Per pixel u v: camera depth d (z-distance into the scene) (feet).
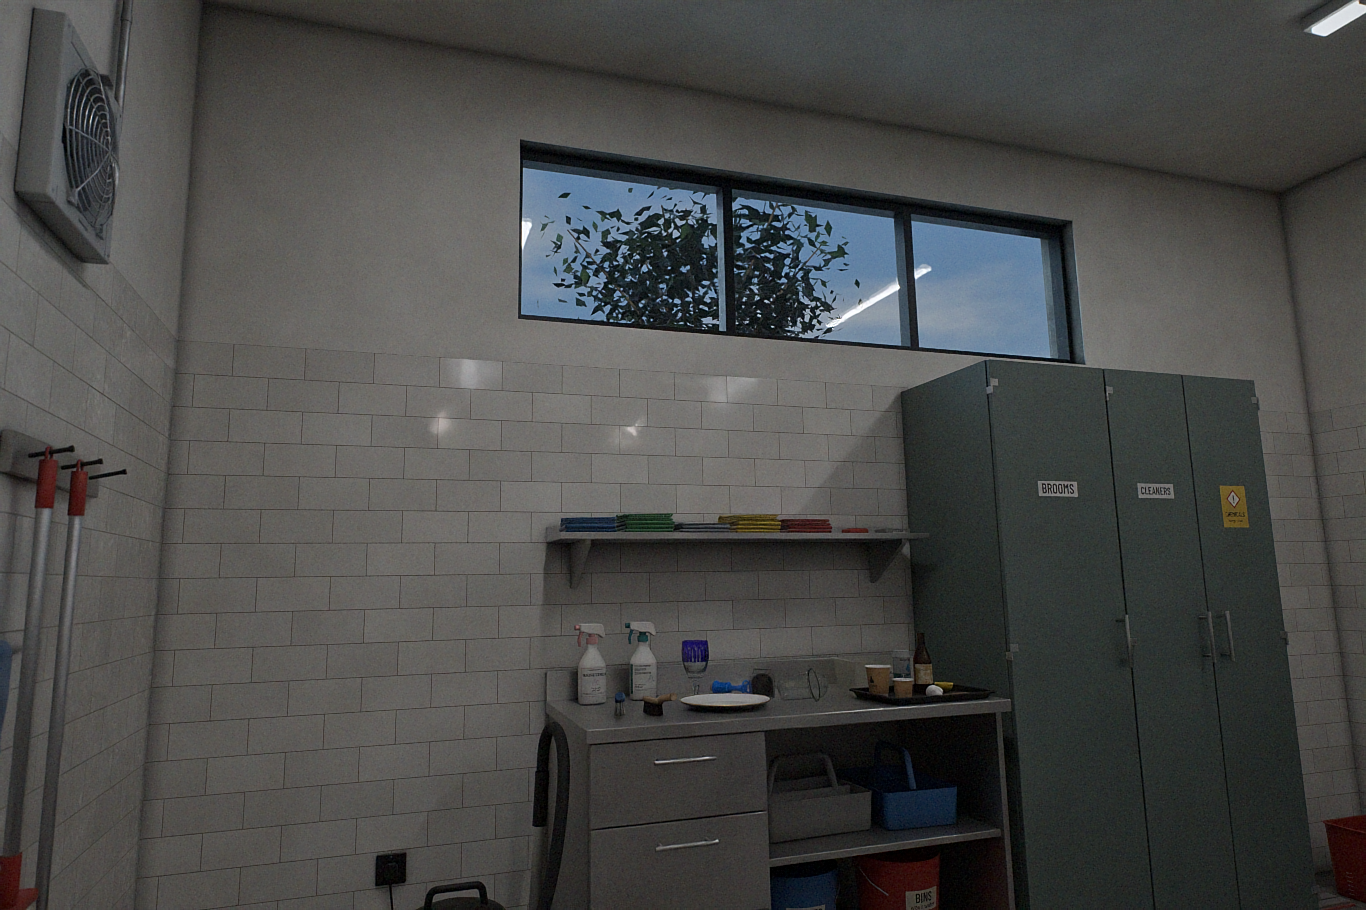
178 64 7.996
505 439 9.186
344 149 9.103
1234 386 10.404
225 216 8.622
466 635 8.757
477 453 9.069
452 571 8.807
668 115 10.415
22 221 4.816
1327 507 12.901
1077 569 9.235
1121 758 9.047
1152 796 9.101
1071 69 10.288
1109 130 11.714
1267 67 10.317
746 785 7.487
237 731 7.977
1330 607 12.738
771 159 10.791
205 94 8.737
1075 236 12.229
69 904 5.915
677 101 10.484
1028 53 9.958
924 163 11.558
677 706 8.328
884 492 10.588
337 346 8.779
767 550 9.968
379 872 8.155
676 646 9.446
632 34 9.487
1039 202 12.108
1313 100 11.058
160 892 7.600
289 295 8.704
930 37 9.632
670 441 9.787
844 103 10.936
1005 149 12.055
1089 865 8.722
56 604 5.500
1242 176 13.143
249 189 8.735
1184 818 9.192
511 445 9.197
